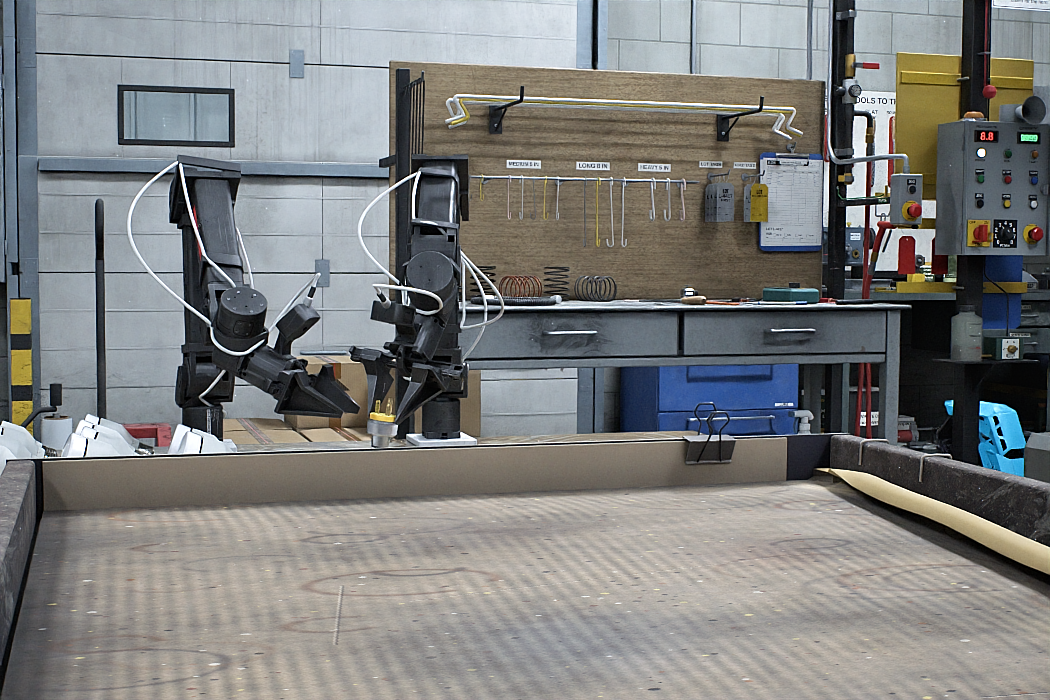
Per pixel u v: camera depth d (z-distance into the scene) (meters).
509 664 0.838
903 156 4.335
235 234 2.059
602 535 1.227
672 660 0.848
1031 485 1.212
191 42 5.994
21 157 5.783
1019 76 4.588
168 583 1.037
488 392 6.422
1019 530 1.225
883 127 7.025
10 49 5.733
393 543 1.187
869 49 6.996
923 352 7.195
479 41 6.352
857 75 6.986
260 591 1.015
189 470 1.359
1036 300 6.728
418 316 1.933
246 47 6.061
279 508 1.347
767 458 1.525
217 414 2.167
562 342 3.990
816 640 0.893
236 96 6.062
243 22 6.048
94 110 5.899
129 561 1.110
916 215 4.288
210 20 6.008
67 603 0.975
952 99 4.522
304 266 6.146
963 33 4.494
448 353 2.233
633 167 4.566
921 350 7.191
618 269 4.574
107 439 1.872
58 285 5.859
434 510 1.342
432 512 1.332
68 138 5.877
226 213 2.070
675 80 4.588
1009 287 4.618
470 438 2.271
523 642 0.886
